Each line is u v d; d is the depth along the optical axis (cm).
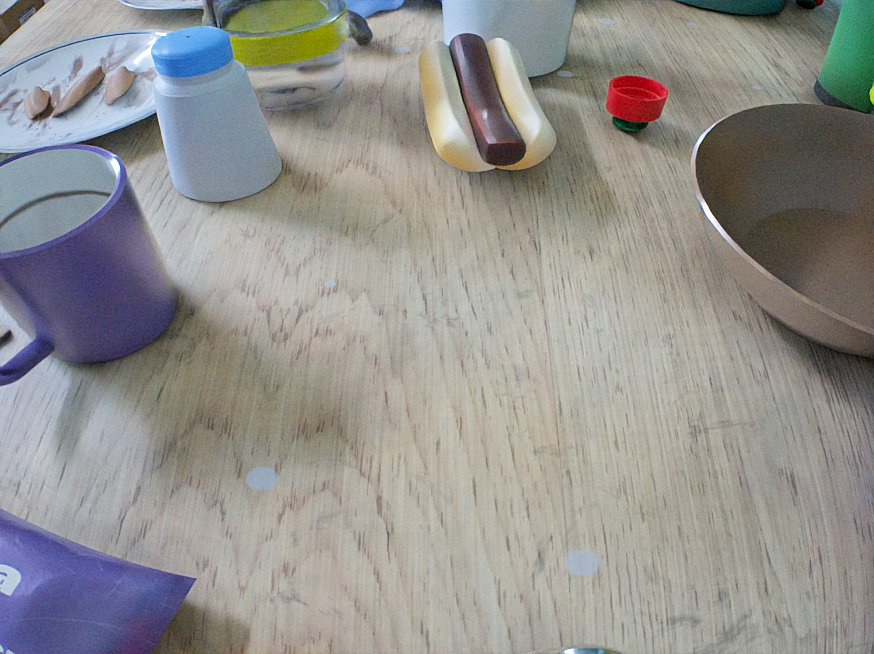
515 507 27.3
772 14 58.4
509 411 30.3
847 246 36.1
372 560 25.9
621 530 26.5
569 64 49.5
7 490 27.5
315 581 25.3
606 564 25.6
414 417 30.2
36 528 23.9
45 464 28.5
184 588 23.1
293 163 41.7
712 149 33.8
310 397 30.9
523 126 37.6
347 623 24.2
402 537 26.5
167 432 29.7
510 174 40.7
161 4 56.6
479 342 32.8
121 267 27.9
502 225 37.9
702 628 23.5
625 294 34.6
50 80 49.4
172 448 29.1
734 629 23.3
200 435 29.6
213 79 33.5
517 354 32.3
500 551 26.1
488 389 31.1
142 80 48.2
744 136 35.5
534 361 32.0
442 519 27.0
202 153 36.4
